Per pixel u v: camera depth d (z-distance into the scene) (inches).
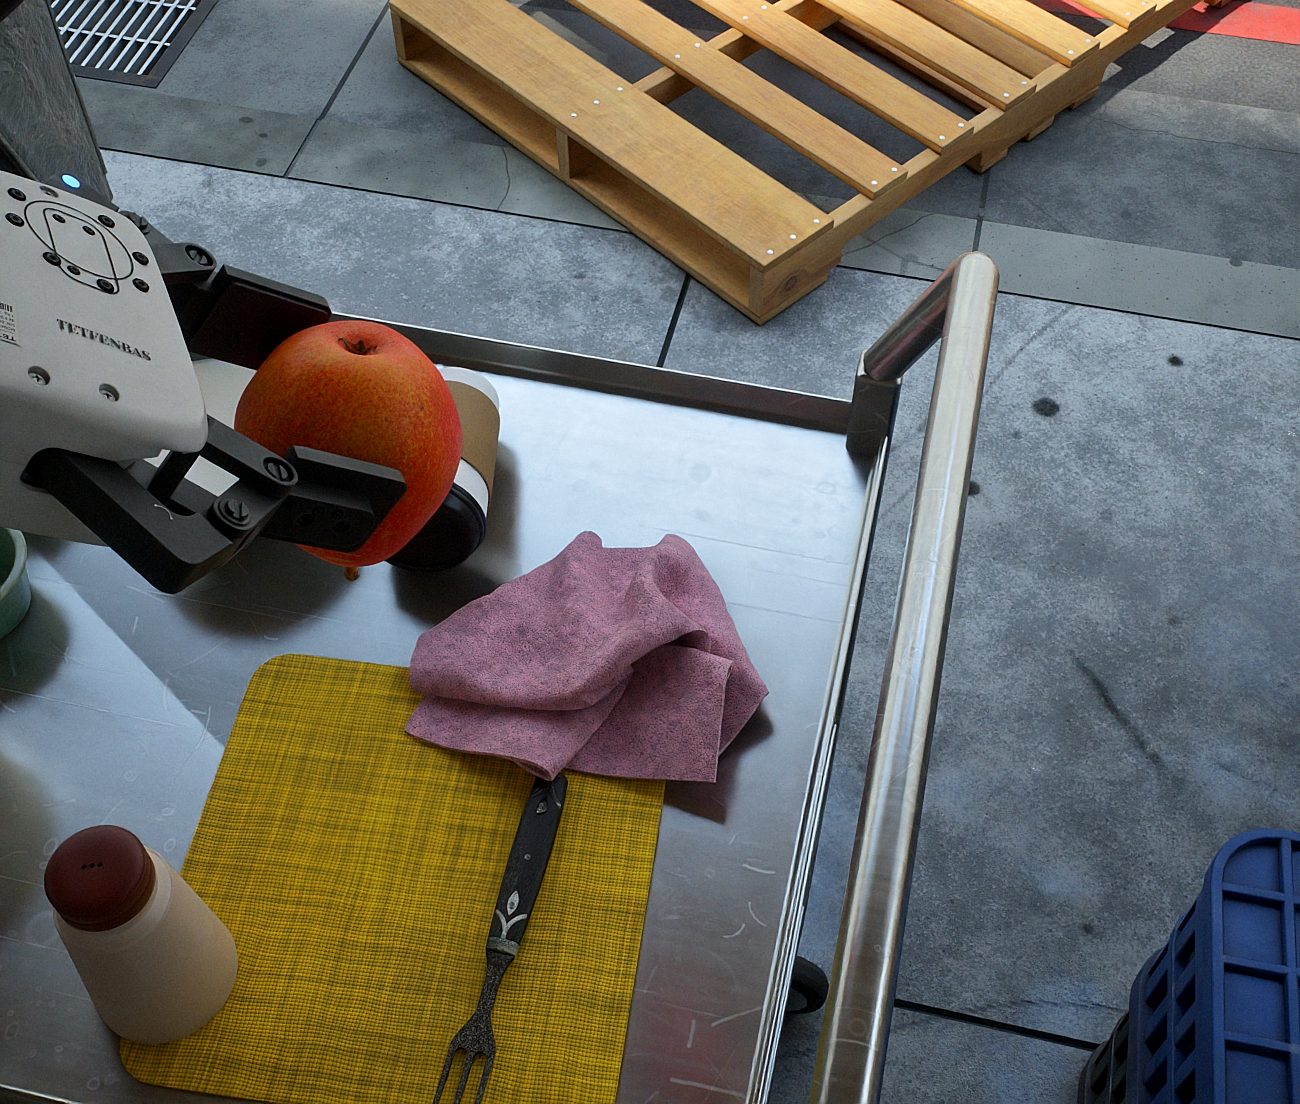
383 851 27.60
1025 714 66.32
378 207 86.28
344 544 17.72
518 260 83.67
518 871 26.96
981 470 74.68
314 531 17.33
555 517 32.34
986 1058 57.26
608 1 90.90
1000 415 76.87
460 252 84.04
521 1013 25.80
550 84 86.01
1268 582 70.64
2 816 28.06
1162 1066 44.74
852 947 20.66
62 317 15.19
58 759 28.79
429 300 81.75
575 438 33.68
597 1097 24.96
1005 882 61.56
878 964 20.48
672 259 83.19
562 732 28.41
